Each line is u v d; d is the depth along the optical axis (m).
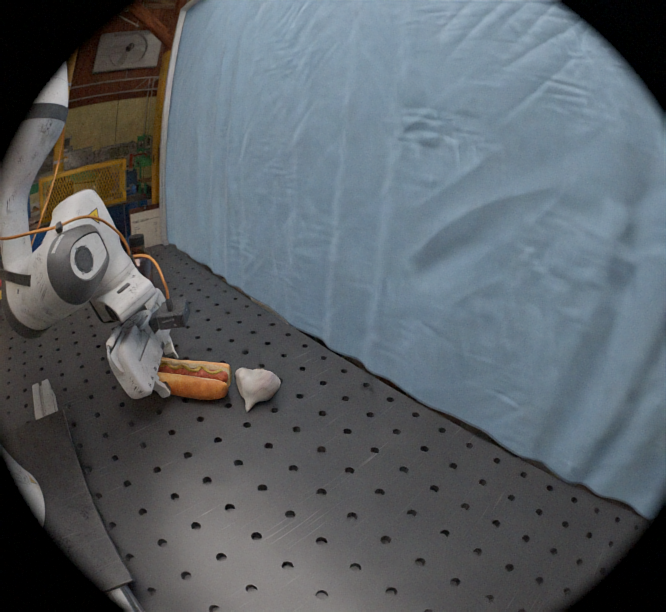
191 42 0.751
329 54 0.461
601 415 0.335
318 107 0.514
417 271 0.495
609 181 0.268
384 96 0.437
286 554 0.294
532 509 0.348
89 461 0.332
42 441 0.282
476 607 0.228
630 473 0.306
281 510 0.349
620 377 0.310
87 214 0.318
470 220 0.408
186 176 0.933
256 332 0.690
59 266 0.254
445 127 0.392
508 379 0.441
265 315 0.755
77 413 0.400
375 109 0.451
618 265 0.291
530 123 0.316
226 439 0.436
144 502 0.310
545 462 0.418
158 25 2.347
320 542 0.325
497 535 0.319
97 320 0.645
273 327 0.714
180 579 0.232
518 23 0.258
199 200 0.902
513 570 0.267
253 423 0.472
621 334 0.307
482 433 1.542
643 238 0.260
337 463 0.425
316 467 0.416
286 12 0.487
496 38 0.286
